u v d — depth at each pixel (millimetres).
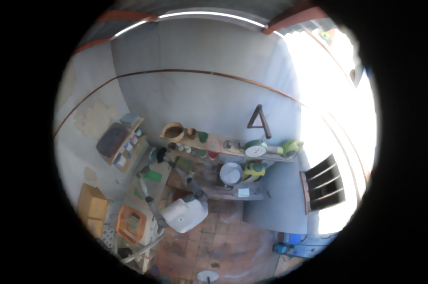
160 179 1065
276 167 1083
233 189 1143
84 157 251
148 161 1197
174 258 491
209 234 1078
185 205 515
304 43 209
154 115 853
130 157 809
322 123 477
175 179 1135
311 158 549
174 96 662
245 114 679
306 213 321
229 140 873
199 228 1157
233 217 1385
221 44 369
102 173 455
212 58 436
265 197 1053
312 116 525
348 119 317
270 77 446
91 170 311
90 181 259
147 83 590
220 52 404
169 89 620
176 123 877
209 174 1270
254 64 417
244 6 133
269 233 1004
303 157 660
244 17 216
